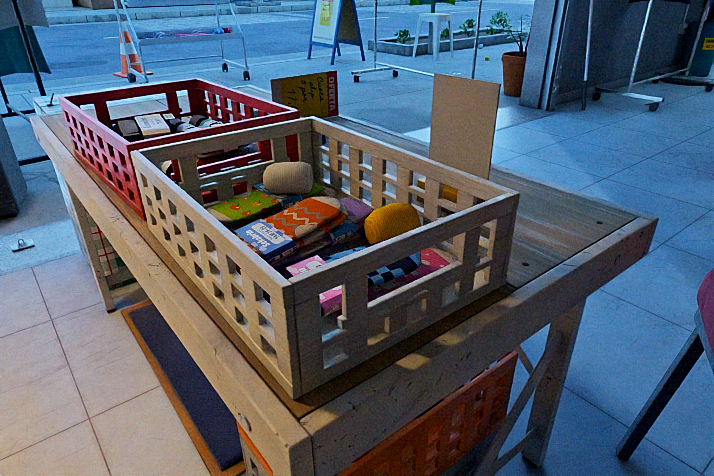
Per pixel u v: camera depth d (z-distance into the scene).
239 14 12.023
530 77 3.428
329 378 0.406
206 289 0.504
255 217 0.637
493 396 0.786
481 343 0.476
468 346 0.461
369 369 0.420
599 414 1.073
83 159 0.875
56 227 1.883
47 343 1.295
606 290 1.491
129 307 1.421
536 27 3.282
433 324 0.473
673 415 1.070
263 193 0.665
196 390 1.122
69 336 1.320
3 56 2.768
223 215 0.608
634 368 1.197
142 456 0.988
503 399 0.818
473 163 0.664
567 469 0.955
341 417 0.375
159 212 0.578
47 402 1.116
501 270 0.516
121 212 0.707
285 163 0.655
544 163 2.486
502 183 0.790
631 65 4.105
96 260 1.327
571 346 0.808
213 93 0.983
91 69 5.089
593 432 1.032
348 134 0.671
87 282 1.552
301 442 0.356
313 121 0.733
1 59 2.768
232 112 0.942
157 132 0.845
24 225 1.906
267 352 0.417
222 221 0.599
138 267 0.613
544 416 0.892
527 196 0.744
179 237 0.541
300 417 0.376
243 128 0.723
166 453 0.994
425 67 5.039
